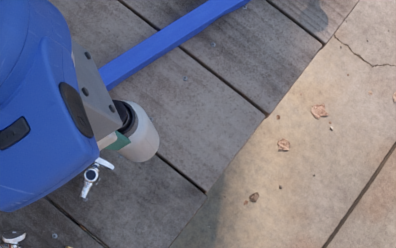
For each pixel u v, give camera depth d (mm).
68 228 859
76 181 875
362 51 1820
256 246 1668
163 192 881
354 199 1718
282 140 1735
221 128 909
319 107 1767
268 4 958
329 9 965
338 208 1709
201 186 888
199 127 906
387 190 1731
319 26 957
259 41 943
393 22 1850
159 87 915
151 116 904
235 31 944
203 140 903
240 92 926
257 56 938
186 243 1655
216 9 916
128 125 487
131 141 510
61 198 868
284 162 1726
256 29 947
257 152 1726
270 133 1741
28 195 316
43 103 312
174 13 943
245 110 917
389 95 1796
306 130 1751
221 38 940
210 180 890
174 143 898
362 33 1833
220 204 1686
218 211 1681
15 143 315
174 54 928
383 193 1728
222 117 912
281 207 1697
